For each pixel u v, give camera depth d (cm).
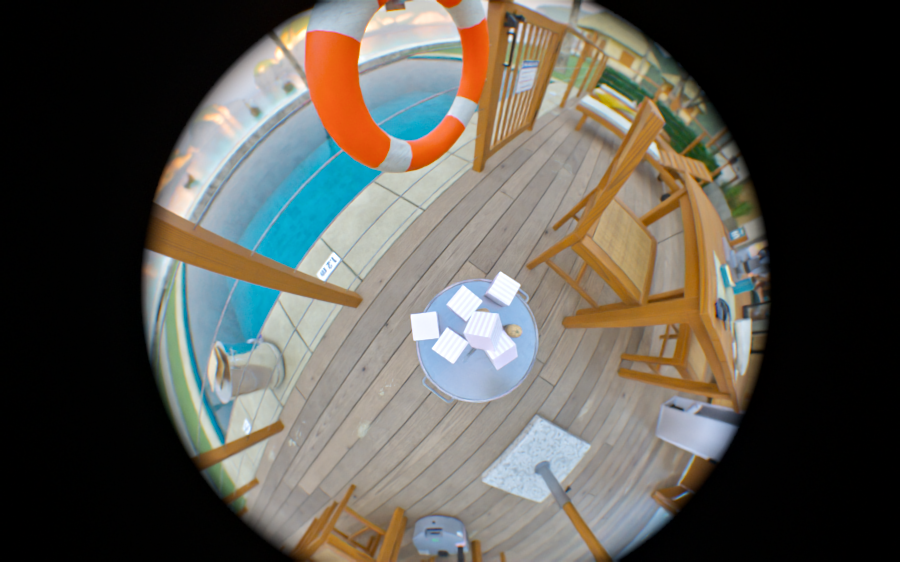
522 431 73.6
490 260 95.8
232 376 41.2
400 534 42.6
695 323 20.9
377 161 34.3
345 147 26.3
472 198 105.7
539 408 77.5
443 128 44.6
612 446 66.8
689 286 23.6
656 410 68.8
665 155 89.6
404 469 68.1
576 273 94.3
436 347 40.2
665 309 29.1
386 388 80.2
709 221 20.7
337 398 77.6
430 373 45.3
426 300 90.9
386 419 75.9
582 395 77.5
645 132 14.8
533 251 97.2
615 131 103.7
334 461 66.4
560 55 198.6
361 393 79.0
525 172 112.7
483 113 67.6
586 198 66.6
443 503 61.6
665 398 70.2
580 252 54.7
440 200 105.3
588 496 56.0
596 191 59.0
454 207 104.7
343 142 24.6
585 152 125.2
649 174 128.6
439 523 50.9
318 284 55.2
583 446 63.9
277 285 37.8
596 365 81.3
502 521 55.8
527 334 47.5
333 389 78.7
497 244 98.0
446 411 77.7
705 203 23.0
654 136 13.9
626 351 82.2
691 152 125.7
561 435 66.9
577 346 85.2
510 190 107.8
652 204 113.9
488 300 49.7
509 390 43.9
